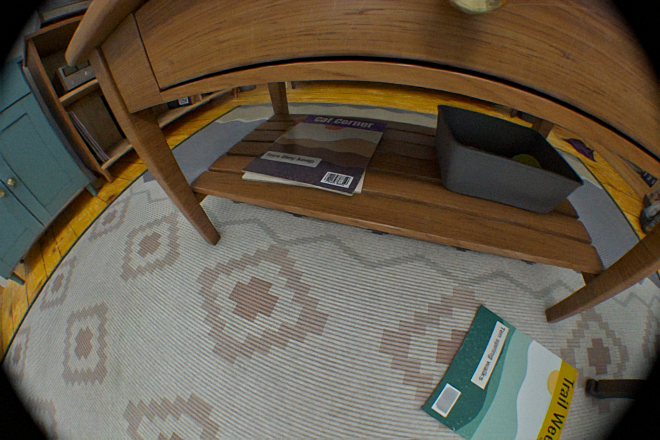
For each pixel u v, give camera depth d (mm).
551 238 202
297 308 319
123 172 776
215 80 125
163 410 184
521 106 76
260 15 84
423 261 361
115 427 136
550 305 250
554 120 70
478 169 228
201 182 342
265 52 102
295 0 75
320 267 370
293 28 88
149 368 229
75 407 127
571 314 187
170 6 80
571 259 173
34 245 450
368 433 181
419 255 371
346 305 318
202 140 849
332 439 178
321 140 389
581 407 104
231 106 1249
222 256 396
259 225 450
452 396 195
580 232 199
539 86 63
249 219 465
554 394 142
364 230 422
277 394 225
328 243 406
